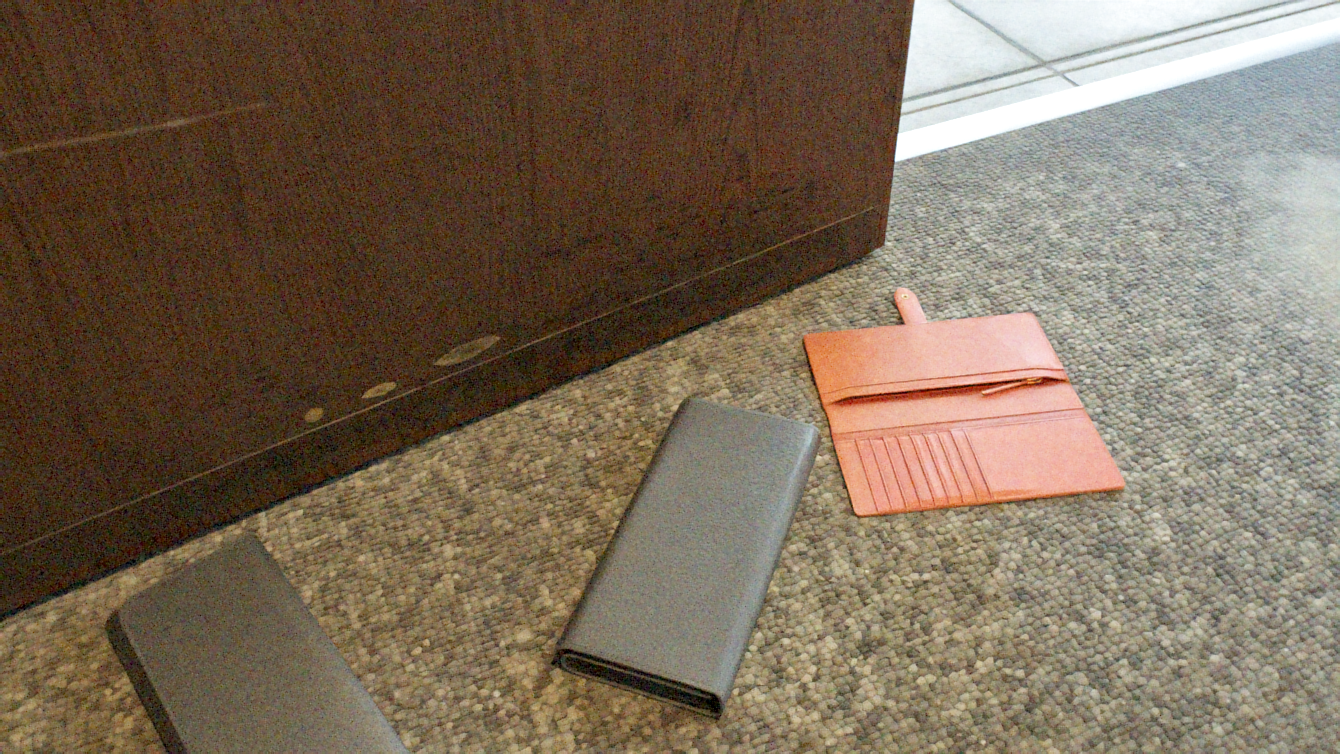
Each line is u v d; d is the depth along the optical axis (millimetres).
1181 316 768
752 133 686
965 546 625
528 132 598
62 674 581
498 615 601
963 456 669
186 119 497
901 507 644
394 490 671
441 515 655
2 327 509
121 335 542
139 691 554
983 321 763
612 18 584
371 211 576
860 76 707
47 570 599
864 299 793
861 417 700
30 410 541
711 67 638
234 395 598
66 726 559
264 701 538
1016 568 613
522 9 553
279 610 577
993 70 1042
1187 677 559
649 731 547
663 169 665
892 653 575
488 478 675
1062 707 549
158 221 518
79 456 570
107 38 460
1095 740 536
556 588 613
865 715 549
